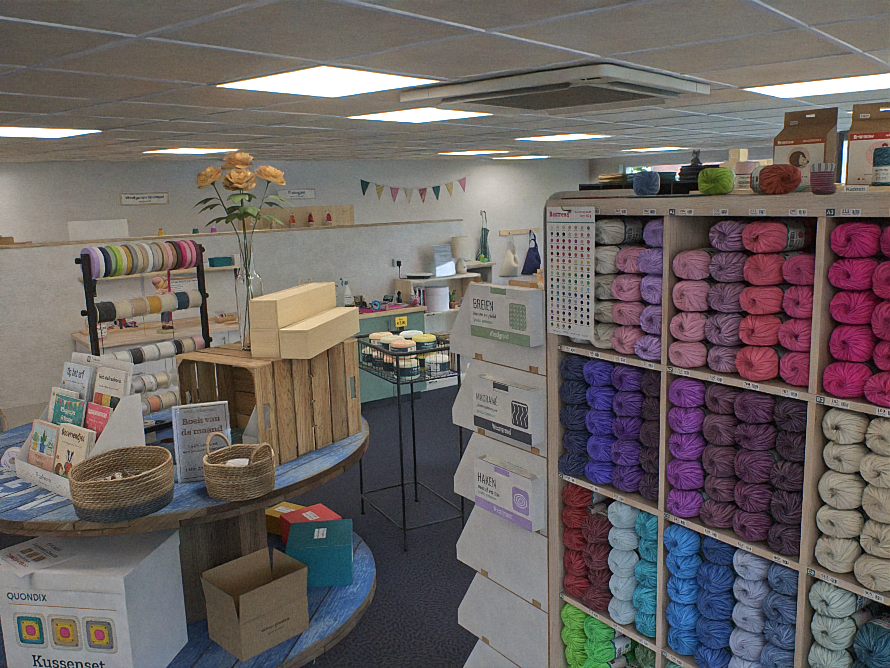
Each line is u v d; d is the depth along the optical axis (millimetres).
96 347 3308
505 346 2240
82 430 2980
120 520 2724
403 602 3613
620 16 1953
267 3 1682
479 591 2507
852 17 2058
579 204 1936
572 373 2021
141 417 3101
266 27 1946
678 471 1787
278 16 1831
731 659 1764
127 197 8243
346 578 3673
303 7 1752
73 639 2867
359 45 2222
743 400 1623
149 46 2137
